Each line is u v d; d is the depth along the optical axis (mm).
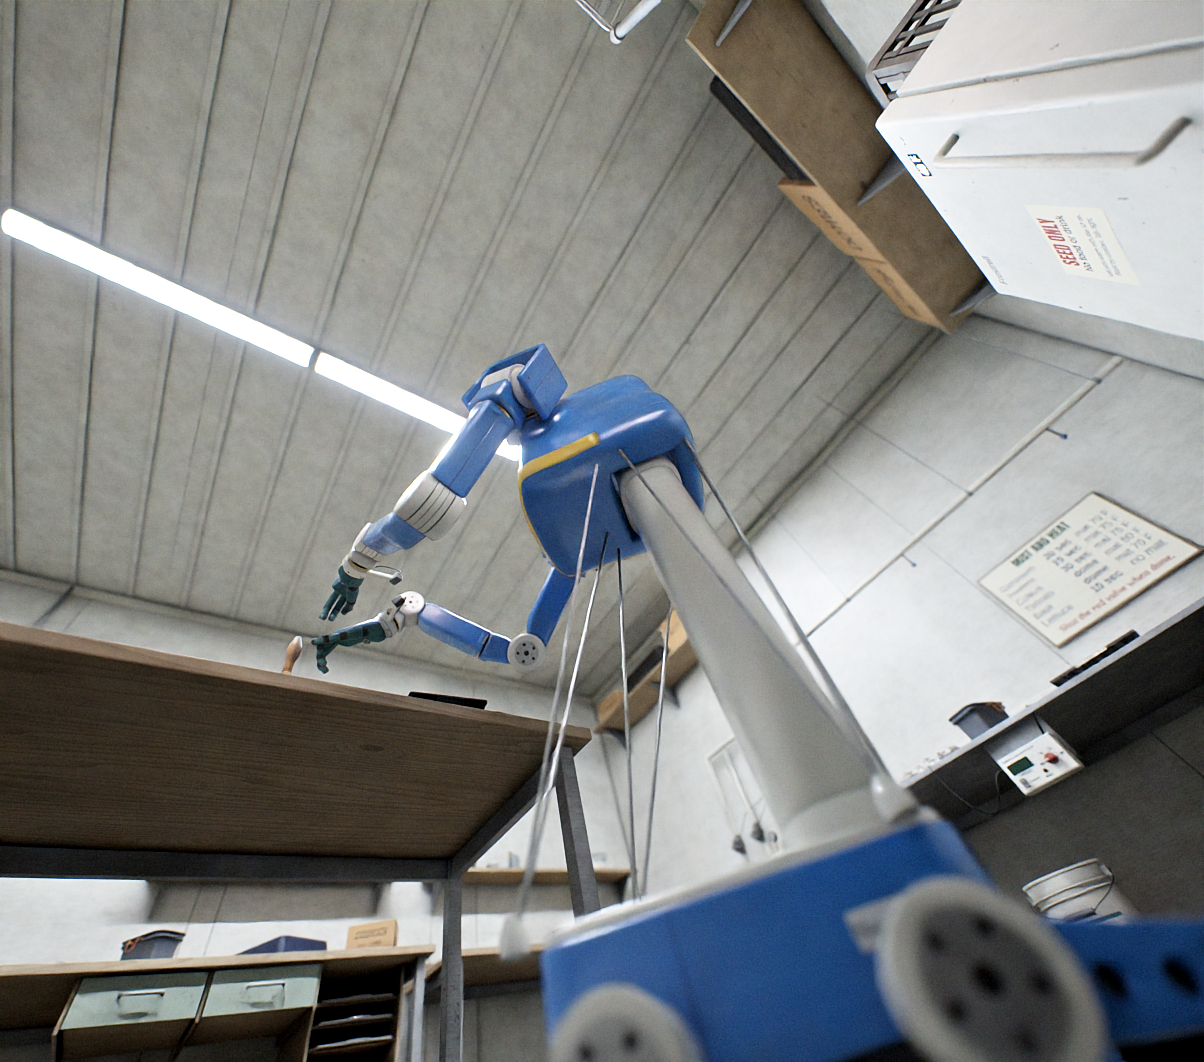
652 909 367
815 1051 285
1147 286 755
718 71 1632
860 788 415
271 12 1732
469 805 1134
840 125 1793
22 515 2695
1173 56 486
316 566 3295
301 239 2172
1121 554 1976
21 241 1984
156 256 2107
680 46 2003
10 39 1637
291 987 1747
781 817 452
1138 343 2021
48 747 751
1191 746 1666
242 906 2355
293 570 3279
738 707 520
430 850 1251
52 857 912
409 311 2440
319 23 1765
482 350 2626
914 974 244
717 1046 300
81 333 2226
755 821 2910
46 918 1988
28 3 1603
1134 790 1746
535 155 2135
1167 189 581
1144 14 522
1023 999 225
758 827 2854
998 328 2720
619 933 359
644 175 2267
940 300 2311
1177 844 1621
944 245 2148
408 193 2144
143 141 1875
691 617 631
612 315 2640
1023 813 1981
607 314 2631
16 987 1476
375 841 1160
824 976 308
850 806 402
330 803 1013
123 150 1879
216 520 2945
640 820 3798
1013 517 2363
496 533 3410
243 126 1906
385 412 2735
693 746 3600
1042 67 613
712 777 3273
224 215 2067
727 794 3216
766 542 3665
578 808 944
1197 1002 225
